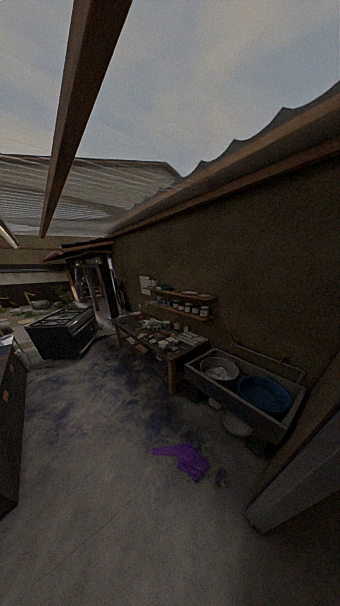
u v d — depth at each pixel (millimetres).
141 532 913
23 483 1125
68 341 2373
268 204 1057
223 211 1295
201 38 375
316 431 497
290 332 1219
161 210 1719
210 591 746
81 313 2770
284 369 1352
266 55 416
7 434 1218
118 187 1104
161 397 1848
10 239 1083
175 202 1489
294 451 621
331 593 739
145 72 438
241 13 341
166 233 1881
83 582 770
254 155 837
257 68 452
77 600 729
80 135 559
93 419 1591
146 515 976
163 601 725
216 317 1732
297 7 338
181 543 876
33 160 774
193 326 2083
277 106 575
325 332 1056
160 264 2173
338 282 931
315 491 538
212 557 833
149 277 2299
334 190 829
